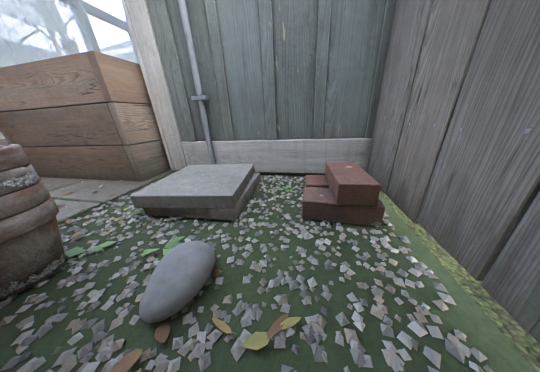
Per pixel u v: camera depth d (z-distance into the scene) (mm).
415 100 360
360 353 191
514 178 184
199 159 834
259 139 738
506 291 188
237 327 226
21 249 267
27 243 272
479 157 223
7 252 255
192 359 198
